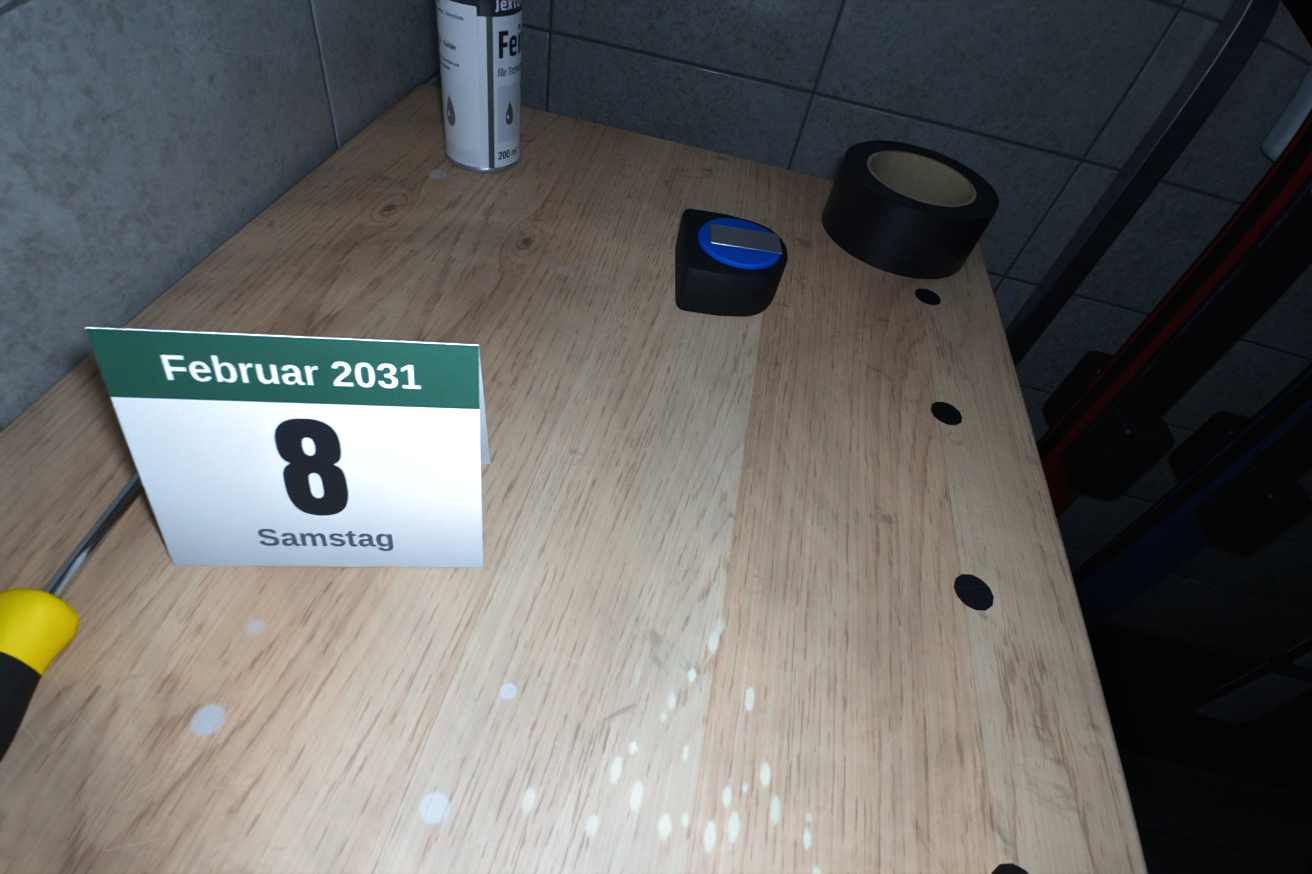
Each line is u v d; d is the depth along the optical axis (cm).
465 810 21.0
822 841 21.9
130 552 25.0
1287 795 102.6
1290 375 81.6
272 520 24.2
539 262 41.3
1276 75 59.4
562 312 38.3
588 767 22.4
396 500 24.4
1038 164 70.8
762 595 27.8
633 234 44.9
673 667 25.2
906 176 50.3
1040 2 60.4
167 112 32.7
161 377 20.6
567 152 51.6
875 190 44.0
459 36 40.8
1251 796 104.9
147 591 24.1
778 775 23.1
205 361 20.4
